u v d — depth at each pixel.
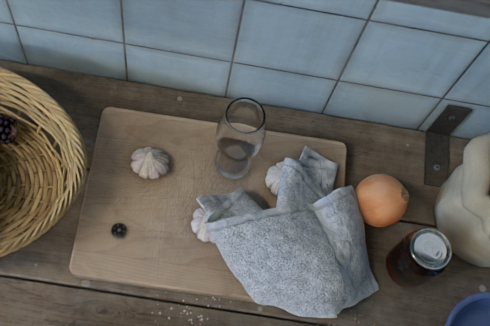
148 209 0.959
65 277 0.935
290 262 0.872
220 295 0.931
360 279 0.940
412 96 0.991
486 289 0.993
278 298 0.874
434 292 0.983
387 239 1.005
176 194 0.972
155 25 0.910
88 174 0.992
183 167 0.988
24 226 0.947
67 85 1.039
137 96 1.045
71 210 0.970
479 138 0.892
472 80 0.932
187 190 0.976
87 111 1.027
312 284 0.877
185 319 0.932
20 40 0.991
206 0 0.845
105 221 0.947
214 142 1.007
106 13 0.899
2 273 0.929
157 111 1.040
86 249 0.930
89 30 0.942
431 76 0.936
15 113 1.014
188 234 0.953
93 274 0.918
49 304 0.920
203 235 0.935
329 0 0.814
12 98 0.963
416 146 1.066
